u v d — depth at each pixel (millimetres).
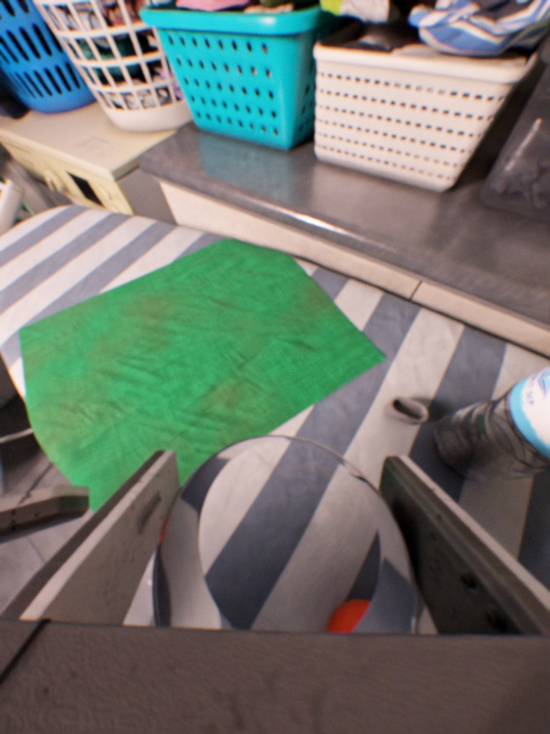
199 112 426
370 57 257
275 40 283
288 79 314
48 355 313
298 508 219
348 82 286
